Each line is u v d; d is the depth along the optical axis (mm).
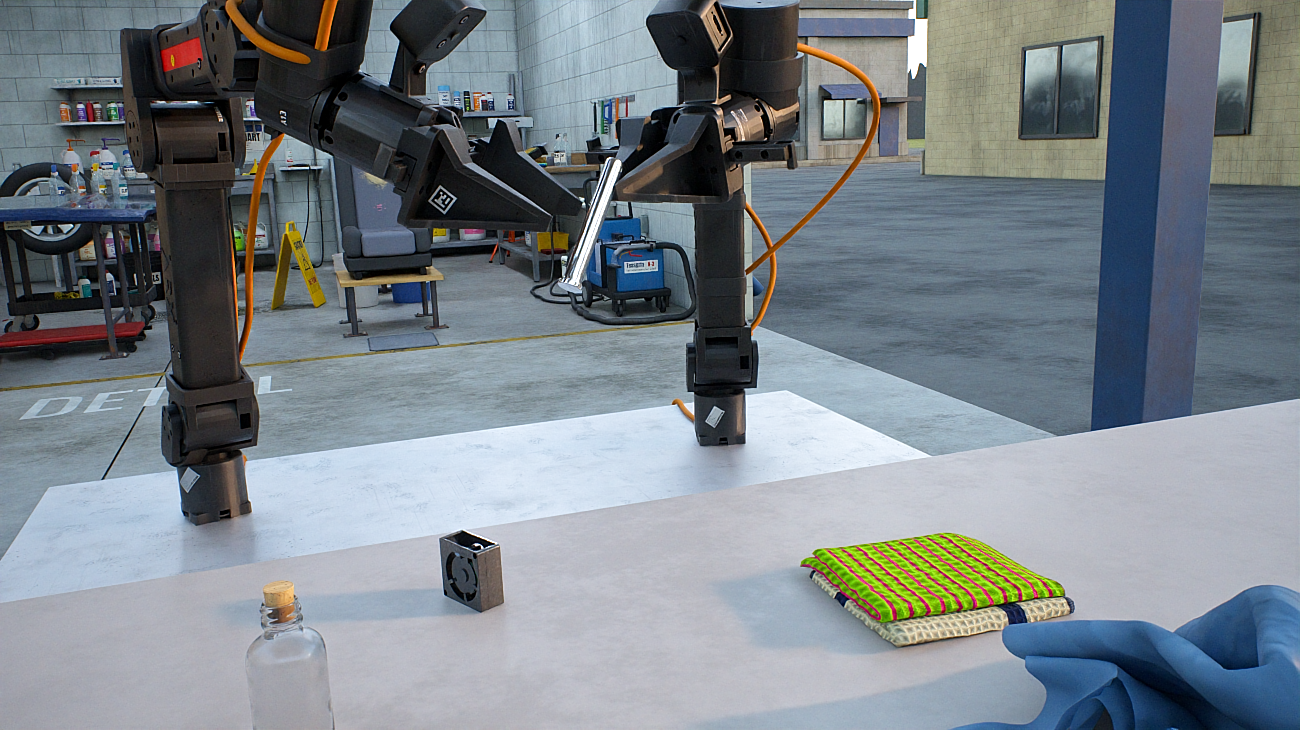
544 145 9717
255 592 743
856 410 3993
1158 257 1710
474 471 1101
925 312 6095
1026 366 4625
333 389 4666
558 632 666
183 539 936
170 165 853
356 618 696
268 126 648
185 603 729
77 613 719
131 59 830
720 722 556
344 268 6996
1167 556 748
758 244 10298
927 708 563
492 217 598
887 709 563
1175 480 907
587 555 788
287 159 9666
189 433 931
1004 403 4017
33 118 9072
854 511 860
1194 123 1682
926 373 4561
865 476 947
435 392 4538
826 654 625
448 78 10202
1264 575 712
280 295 7244
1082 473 934
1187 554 751
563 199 670
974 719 551
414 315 6664
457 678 613
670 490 1019
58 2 8973
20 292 8594
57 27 9005
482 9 618
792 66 729
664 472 1075
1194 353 1777
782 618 674
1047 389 4207
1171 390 1775
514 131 683
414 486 1060
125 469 3573
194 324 911
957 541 735
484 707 580
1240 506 840
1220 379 4268
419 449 1190
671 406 1341
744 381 1147
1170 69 1645
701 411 1163
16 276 9257
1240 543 767
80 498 1060
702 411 1162
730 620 674
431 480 1077
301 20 584
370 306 7116
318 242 10078
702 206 1080
